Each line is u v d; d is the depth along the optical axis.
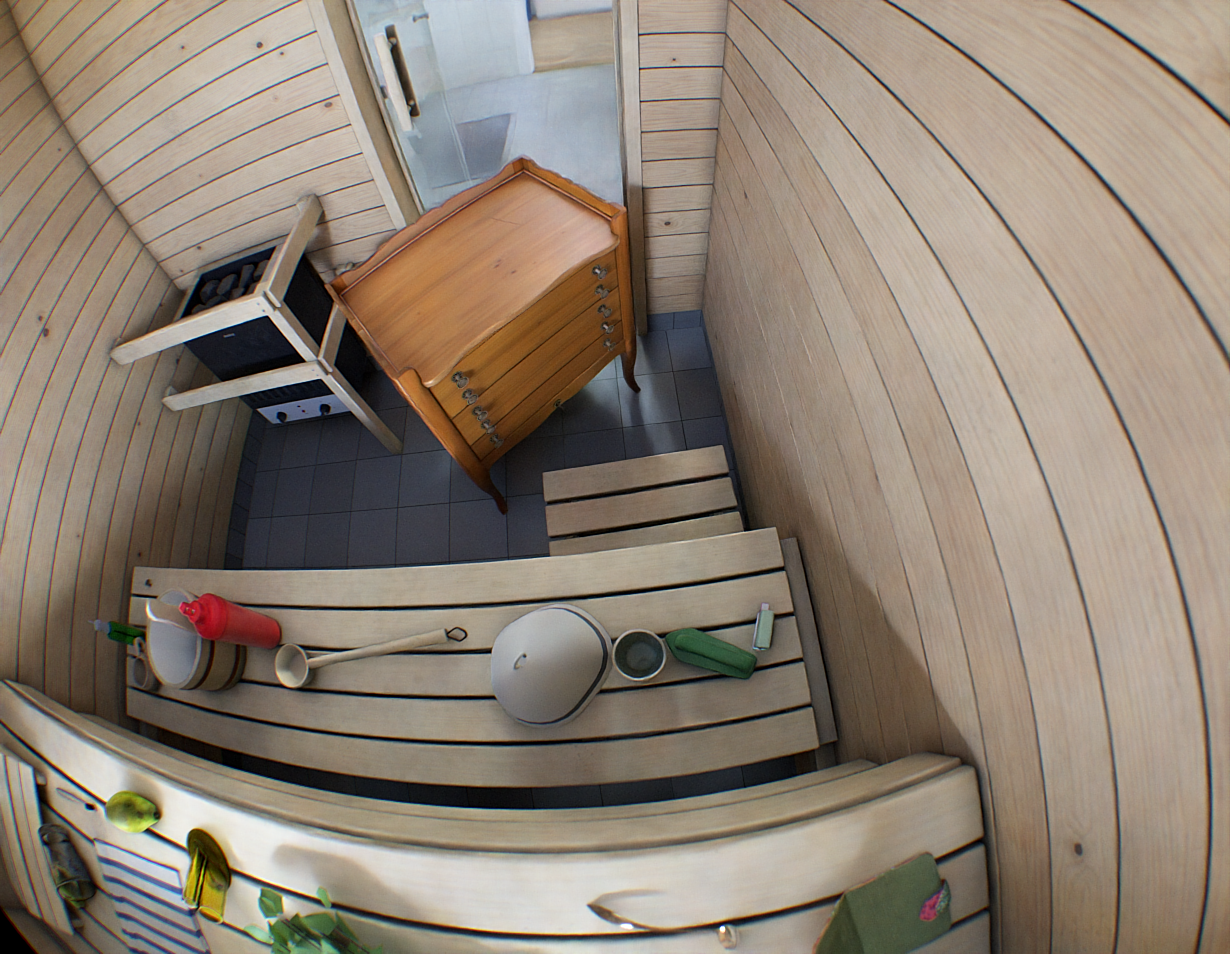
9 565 0.370
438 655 0.822
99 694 0.555
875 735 0.635
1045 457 0.314
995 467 0.378
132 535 0.858
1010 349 0.343
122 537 0.814
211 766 0.524
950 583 0.456
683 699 0.804
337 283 1.009
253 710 0.708
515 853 0.351
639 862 0.338
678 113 1.114
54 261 0.551
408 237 1.101
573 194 1.177
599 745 0.759
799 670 0.829
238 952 0.185
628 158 1.212
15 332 0.437
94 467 0.738
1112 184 0.205
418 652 1.318
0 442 0.392
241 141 0.834
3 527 0.373
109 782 0.250
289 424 1.681
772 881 0.327
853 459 0.687
